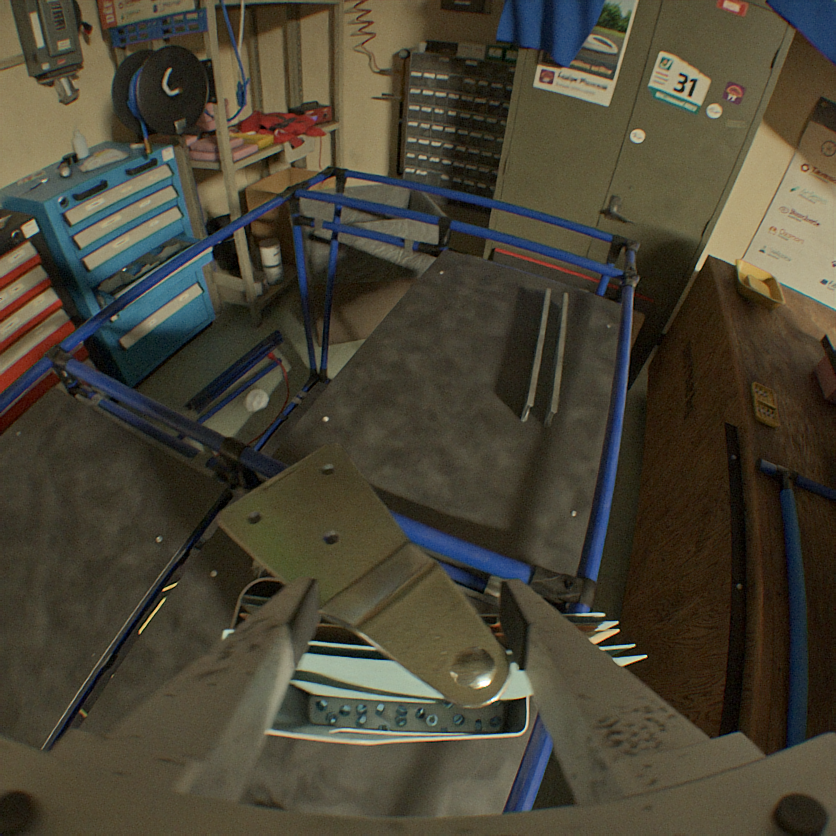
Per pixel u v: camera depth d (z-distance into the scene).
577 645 0.096
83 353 1.551
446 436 0.733
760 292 1.360
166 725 0.061
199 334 2.203
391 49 1.822
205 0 1.067
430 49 1.761
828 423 0.969
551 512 0.649
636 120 1.293
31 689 0.393
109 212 1.393
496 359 0.871
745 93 1.050
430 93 1.800
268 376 2.037
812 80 1.156
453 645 0.122
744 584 0.706
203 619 0.501
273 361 2.107
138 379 1.885
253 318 2.229
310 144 2.004
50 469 0.615
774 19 0.833
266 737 0.417
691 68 1.079
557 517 0.644
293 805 0.369
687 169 1.333
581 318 0.996
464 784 0.399
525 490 0.673
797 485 0.801
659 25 1.023
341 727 0.422
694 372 1.422
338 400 0.768
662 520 1.268
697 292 1.626
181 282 1.907
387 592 0.137
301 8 1.766
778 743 0.469
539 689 0.097
